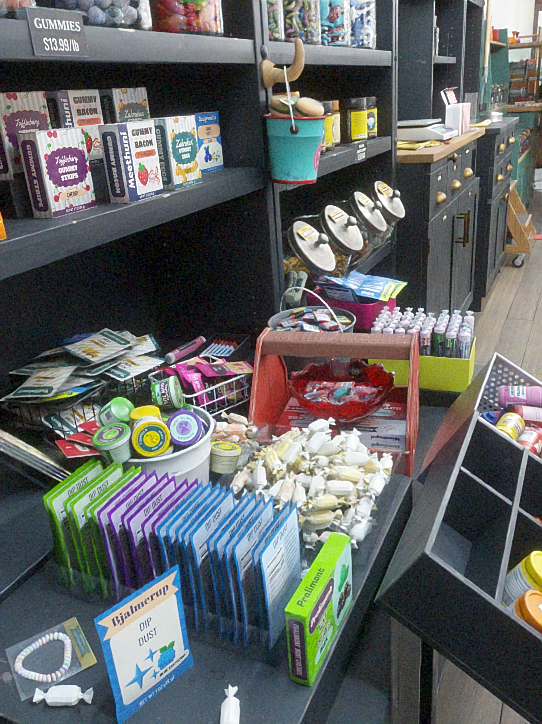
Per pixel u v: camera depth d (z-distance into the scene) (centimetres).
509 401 94.2
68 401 110.0
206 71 121.4
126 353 115.9
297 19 139.5
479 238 321.8
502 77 508.2
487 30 351.6
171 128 97.7
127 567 69.4
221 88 121.4
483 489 69.5
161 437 76.5
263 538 61.2
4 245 70.2
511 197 430.9
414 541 62.1
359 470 82.8
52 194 81.9
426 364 122.8
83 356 109.7
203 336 145.9
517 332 305.9
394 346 99.9
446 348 120.7
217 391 114.1
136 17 88.2
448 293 264.7
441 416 121.5
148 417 77.8
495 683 58.6
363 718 64.6
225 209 130.9
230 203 129.9
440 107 298.1
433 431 116.5
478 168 309.5
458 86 291.6
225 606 64.0
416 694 67.3
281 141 117.7
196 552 63.2
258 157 123.5
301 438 84.0
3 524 87.6
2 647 67.5
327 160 154.0
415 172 207.6
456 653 59.2
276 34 127.3
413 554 59.0
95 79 123.3
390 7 186.9
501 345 292.5
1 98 80.4
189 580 66.1
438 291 244.7
